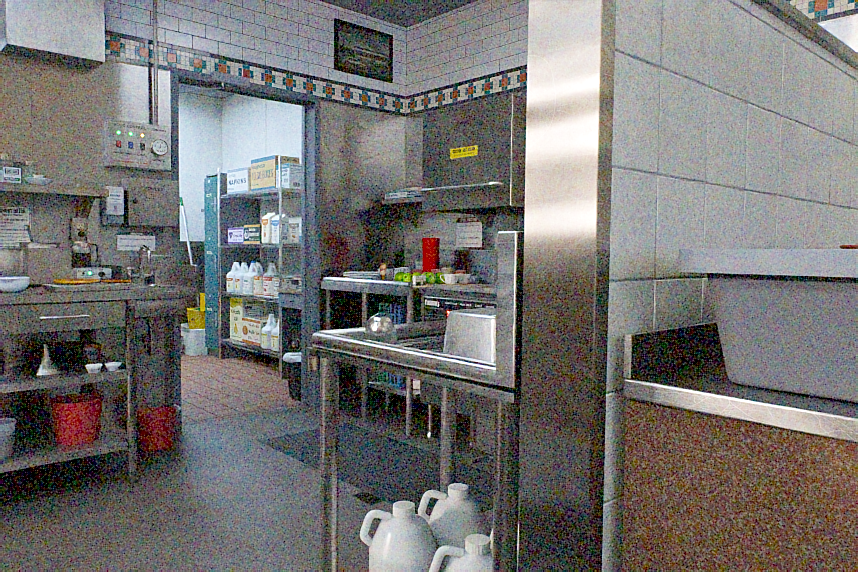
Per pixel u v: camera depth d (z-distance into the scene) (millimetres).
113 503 2706
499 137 3209
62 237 3336
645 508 865
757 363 806
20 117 3188
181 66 3703
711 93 1059
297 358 4543
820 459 707
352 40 4471
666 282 987
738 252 776
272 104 6301
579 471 881
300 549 2309
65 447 2808
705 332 1008
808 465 716
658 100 947
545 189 911
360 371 4421
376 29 4613
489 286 4005
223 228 6250
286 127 6117
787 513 734
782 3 1209
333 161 4422
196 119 6948
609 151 863
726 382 850
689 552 821
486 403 1607
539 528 935
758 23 1170
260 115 6487
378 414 4226
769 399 753
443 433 1663
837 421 685
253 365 5960
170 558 2231
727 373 859
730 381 857
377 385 4011
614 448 910
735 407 764
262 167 5717
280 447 3481
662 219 971
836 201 1510
